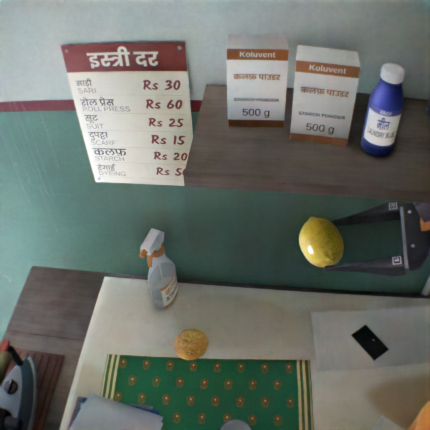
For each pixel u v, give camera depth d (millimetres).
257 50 598
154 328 1062
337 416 904
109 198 1024
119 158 927
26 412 913
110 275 1204
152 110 831
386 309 1066
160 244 971
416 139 666
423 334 1015
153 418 906
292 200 964
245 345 1025
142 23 709
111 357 1014
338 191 610
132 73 777
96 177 973
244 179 616
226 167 633
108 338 1047
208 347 1025
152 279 1015
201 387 962
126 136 883
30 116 873
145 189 990
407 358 976
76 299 1157
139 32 722
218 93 759
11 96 840
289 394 943
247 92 649
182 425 907
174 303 1106
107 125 867
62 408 963
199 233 1076
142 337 1047
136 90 802
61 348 1064
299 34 694
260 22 688
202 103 740
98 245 1155
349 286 1160
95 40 739
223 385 963
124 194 1009
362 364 975
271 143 665
